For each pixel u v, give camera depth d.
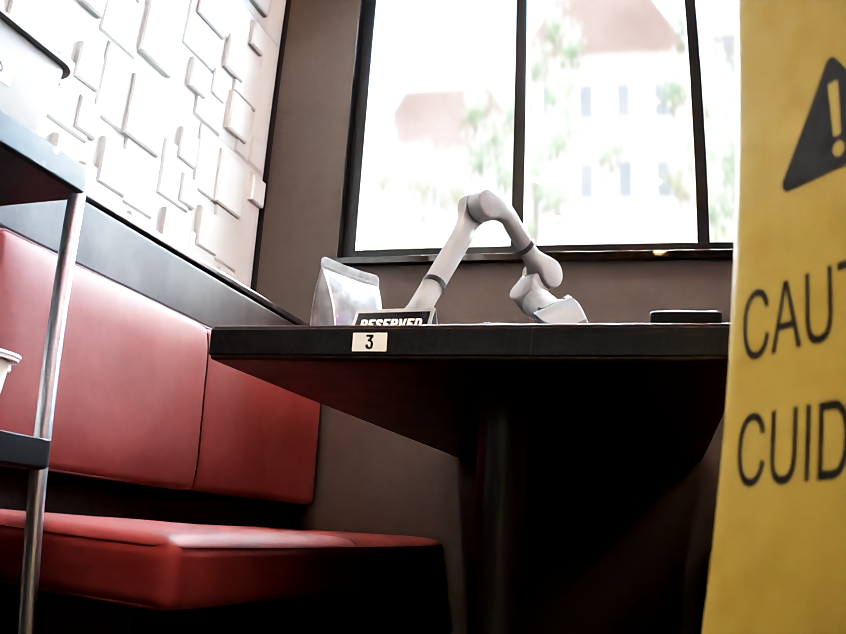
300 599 1.697
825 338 0.283
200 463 1.992
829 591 0.257
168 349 1.862
